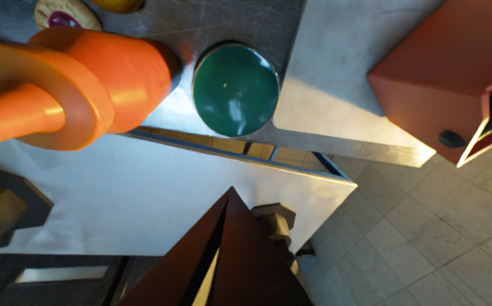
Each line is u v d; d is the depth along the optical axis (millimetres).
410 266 875
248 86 179
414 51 197
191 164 398
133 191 417
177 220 503
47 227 439
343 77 243
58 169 354
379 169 1083
